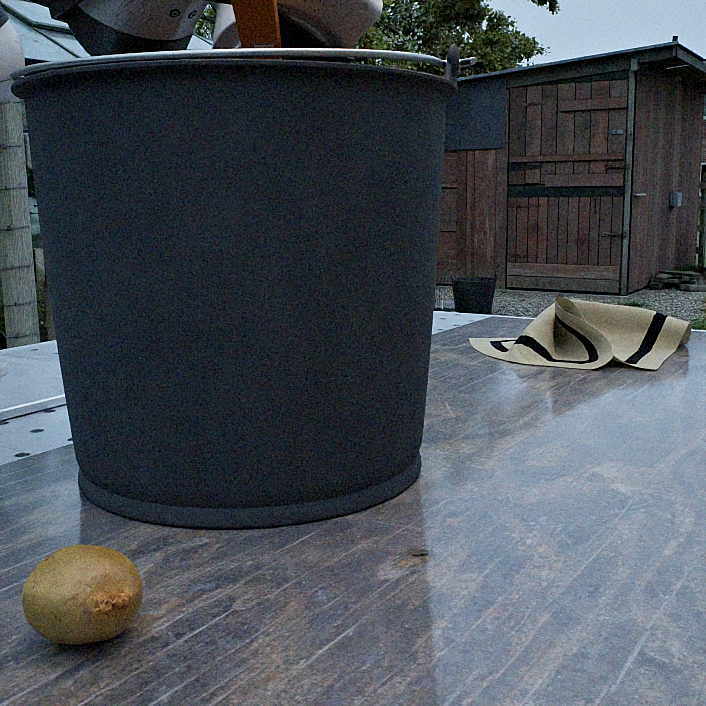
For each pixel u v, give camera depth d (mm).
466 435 707
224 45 601
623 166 8365
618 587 431
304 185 471
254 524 512
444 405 808
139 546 490
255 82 452
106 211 479
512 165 9006
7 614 410
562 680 349
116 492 535
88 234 491
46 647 379
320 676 355
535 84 8749
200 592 432
